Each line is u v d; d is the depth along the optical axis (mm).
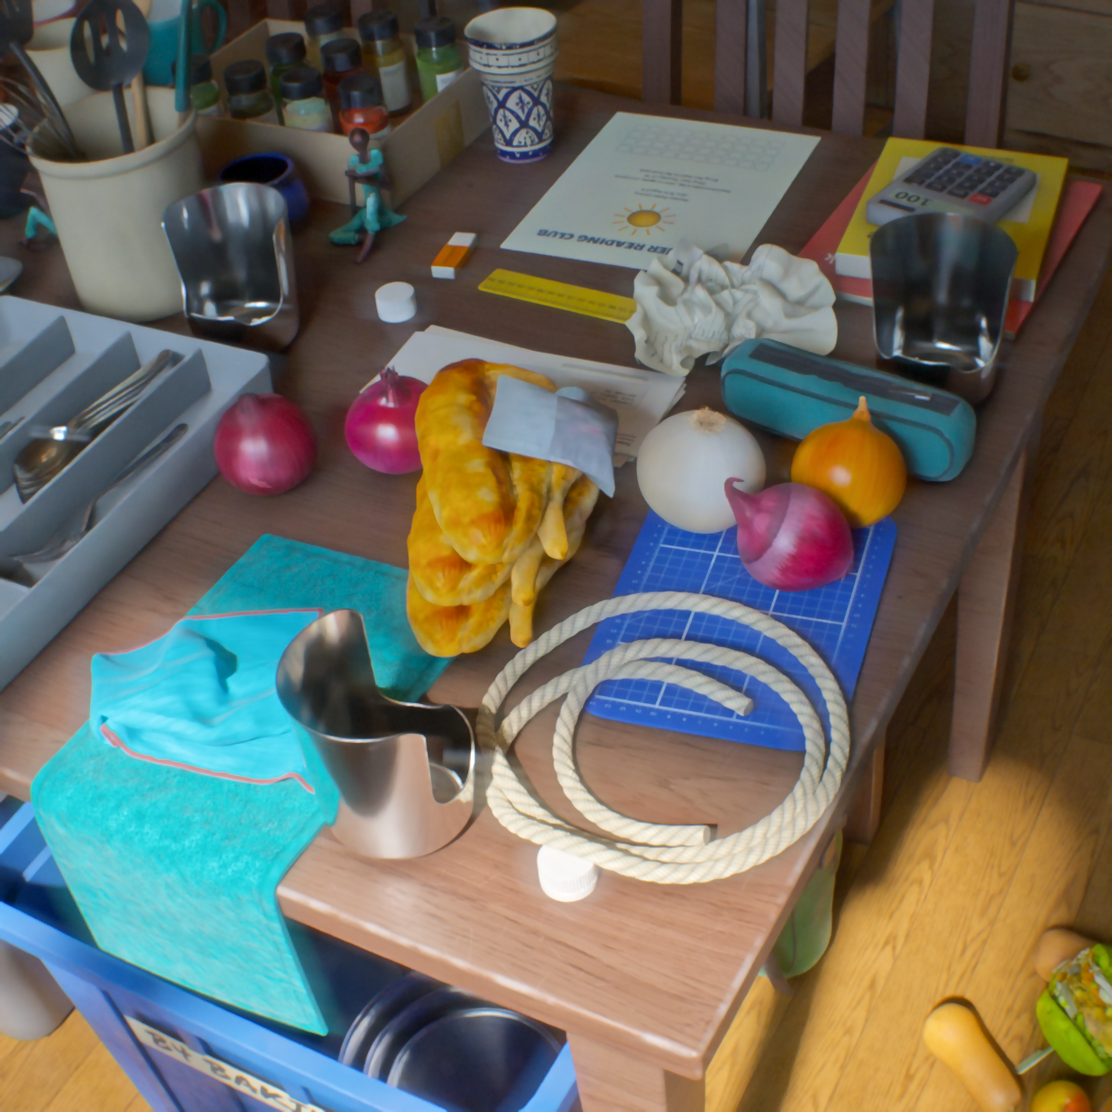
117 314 1461
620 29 2508
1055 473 2362
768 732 1033
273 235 1404
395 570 1178
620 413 1291
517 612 1112
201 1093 1555
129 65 1301
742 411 1258
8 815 1609
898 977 1761
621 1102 1068
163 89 1454
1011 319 1334
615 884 959
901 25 1711
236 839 1003
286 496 1260
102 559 1188
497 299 1439
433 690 1091
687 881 945
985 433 1239
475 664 1106
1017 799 1926
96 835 1038
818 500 1088
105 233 1403
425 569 1060
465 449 1071
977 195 1408
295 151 1582
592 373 1335
